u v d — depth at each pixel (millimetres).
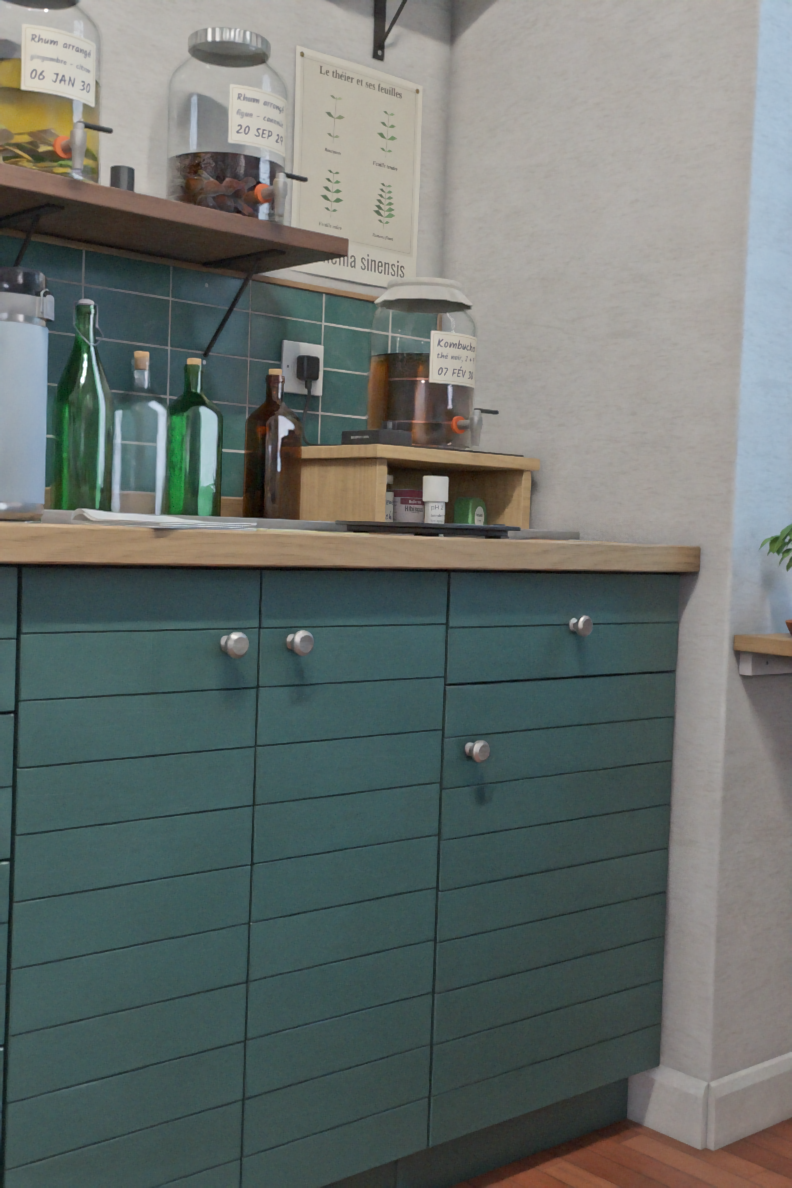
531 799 1960
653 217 2213
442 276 2568
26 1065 1471
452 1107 1890
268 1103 1684
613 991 2102
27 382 1441
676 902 2181
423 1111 1855
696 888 2153
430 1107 1865
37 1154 1485
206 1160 1629
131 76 2131
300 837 1693
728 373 2109
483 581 1874
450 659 1842
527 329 2412
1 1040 1450
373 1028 1788
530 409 2406
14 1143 1467
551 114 2371
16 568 1431
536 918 1980
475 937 1901
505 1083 1956
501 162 2457
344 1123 1765
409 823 1810
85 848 1501
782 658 2167
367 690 1750
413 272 2521
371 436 2148
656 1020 2174
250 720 1634
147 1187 1578
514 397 2434
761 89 2087
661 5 2203
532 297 2403
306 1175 1729
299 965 1703
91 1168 1529
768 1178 2050
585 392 2315
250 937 1654
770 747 2201
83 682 1488
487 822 1905
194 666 1579
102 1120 1535
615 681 2066
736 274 2099
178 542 1523
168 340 2189
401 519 2329
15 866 1450
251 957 1655
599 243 2294
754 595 2150
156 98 2161
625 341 2253
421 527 1836
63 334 2072
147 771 1546
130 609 1521
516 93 2431
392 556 1728
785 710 2222
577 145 2329
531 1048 1988
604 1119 2199
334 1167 1758
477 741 1854
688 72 2164
